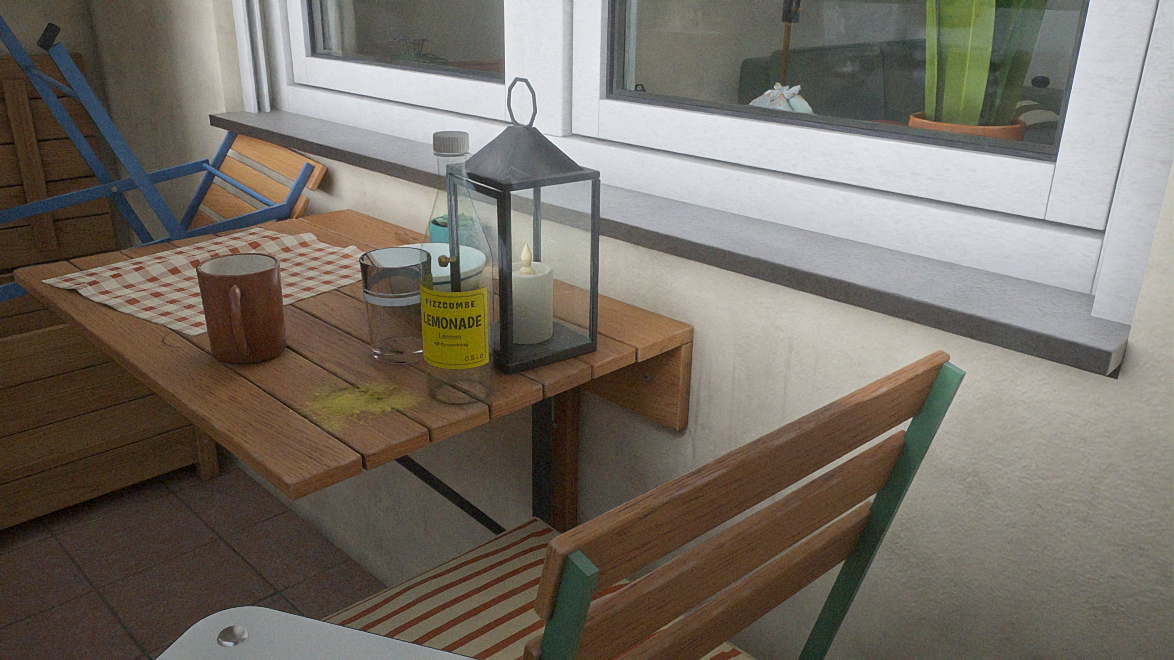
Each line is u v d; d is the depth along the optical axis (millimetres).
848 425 651
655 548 543
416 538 1653
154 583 1784
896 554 930
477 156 906
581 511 1285
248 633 366
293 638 363
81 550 1881
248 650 357
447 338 816
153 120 2043
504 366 910
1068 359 727
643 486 1179
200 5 1736
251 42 1760
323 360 938
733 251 939
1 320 2143
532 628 952
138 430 2001
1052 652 836
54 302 1090
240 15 1713
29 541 1907
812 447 627
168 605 1724
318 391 870
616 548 509
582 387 1185
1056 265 845
